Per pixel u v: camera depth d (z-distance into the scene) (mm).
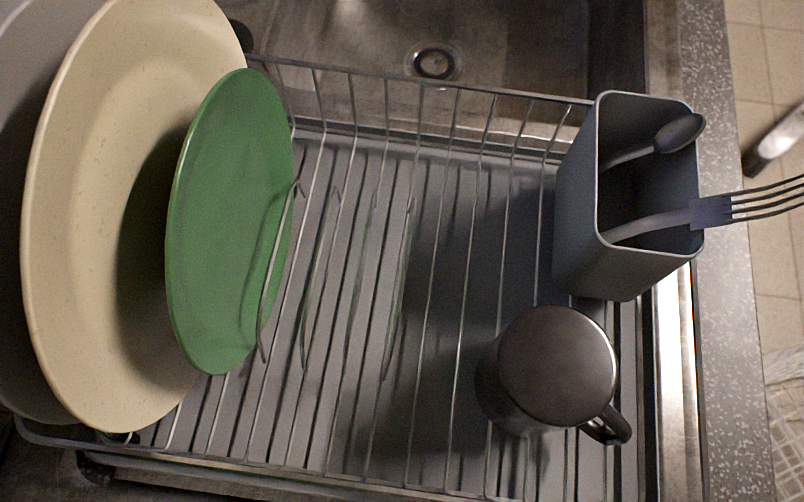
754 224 1533
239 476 402
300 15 660
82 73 219
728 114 554
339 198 459
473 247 484
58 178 219
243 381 432
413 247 482
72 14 255
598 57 733
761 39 1795
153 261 318
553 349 336
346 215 491
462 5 808
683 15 603
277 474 310
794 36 1805
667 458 423
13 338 251
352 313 370
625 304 470
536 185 511
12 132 238
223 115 316
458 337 453
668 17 596
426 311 441
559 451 422
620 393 441
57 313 228
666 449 426
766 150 1517
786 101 1702
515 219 497
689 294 474
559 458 420
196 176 297
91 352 263
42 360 215
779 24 1823
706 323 469
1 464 404
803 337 1412
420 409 430
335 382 435
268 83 359
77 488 400
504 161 520
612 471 418
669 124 398
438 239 466
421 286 469
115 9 230
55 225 222
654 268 369
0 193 237
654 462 413
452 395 435
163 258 330
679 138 392
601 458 422
